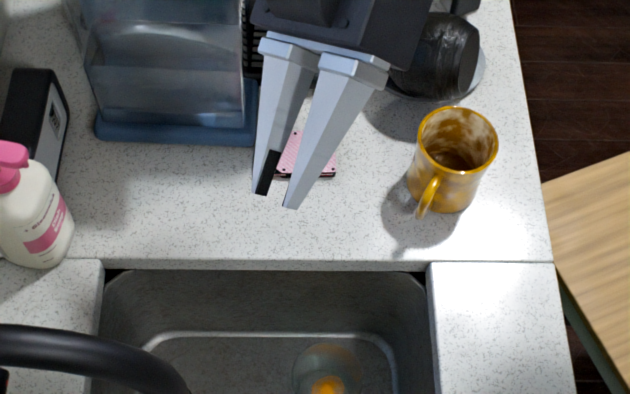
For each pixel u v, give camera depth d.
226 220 0.840
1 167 0.694
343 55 0.476
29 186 0.712
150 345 0.985
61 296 0.791
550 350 0.786
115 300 0.861
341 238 0.836
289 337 1.000
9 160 0.652
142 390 0.456
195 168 0.869
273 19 0.504
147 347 0.984
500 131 0.911
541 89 2.083
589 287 1.020
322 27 0.475
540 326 0.798
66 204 0.841
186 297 0.910
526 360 0.780
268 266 0.837
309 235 0.836
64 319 0.779
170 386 0.470
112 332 0.870
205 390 0.963
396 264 0.836
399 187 0.869
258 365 0.981
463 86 0.866
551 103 2.062
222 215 0.843
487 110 0.925
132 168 0.866
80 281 0.799
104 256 0.814
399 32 0.478
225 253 0.821
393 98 0.927
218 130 0.859
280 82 0.514
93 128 0.889
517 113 0.925
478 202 0.864
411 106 0.923
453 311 0.801
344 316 0.965
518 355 0.782
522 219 0.857
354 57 0.479
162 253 0.818
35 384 0.747
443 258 0.830
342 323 0.984
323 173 0.863
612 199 1.086
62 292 0.793
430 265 0.827
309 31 0.482
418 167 0.816
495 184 0.877
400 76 0.861
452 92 0.854
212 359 0.982
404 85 0.869
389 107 0.921
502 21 0.993
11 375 0.750
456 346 0.784
